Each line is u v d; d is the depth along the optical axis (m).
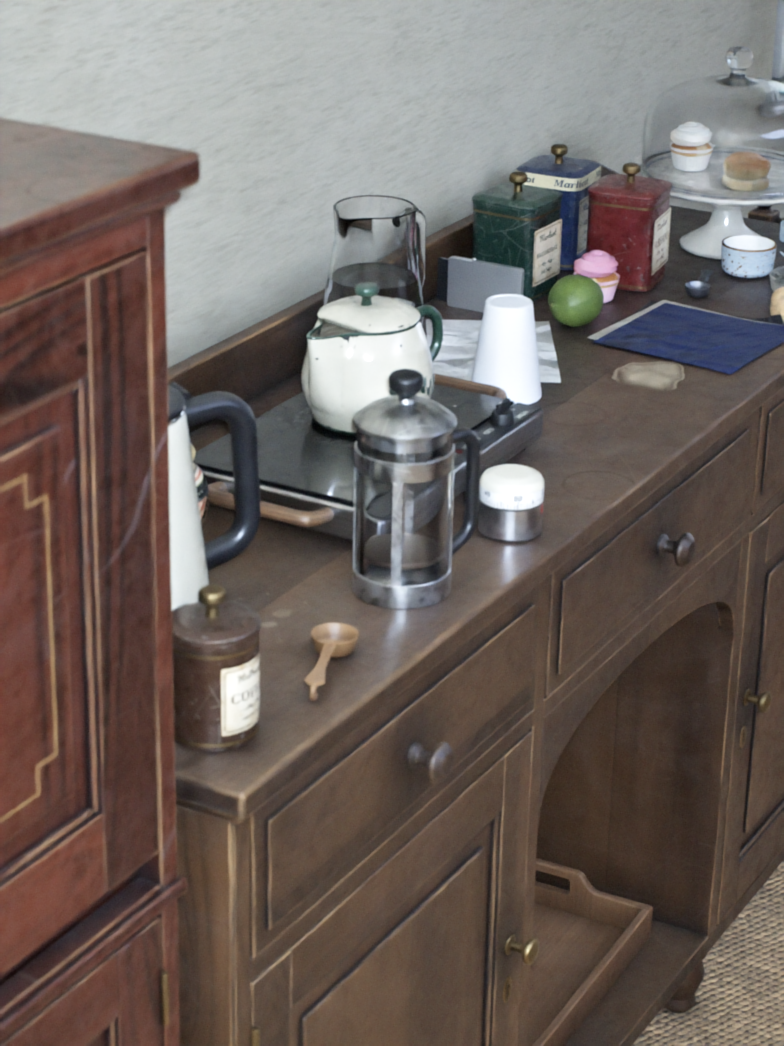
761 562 2.964
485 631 2.290
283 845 2.016
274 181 2.719
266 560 2.307
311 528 2.349
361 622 2.188
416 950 2.318
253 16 2.610
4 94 2.268
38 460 1.647
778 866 3.502
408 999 2.326
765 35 3.947
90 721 1.776
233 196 2.652
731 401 2.720
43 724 1.720
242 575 2.275
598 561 2.488
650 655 3.004
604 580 2.514
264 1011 2.061
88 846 1.801
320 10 2.727
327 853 2.090
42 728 1.720
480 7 3.061
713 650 2.957
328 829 2.082
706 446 2.647
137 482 1.754
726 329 2.934
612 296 3.031
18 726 1.694
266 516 2.324
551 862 3.134
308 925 2.102
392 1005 2.297
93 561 1.730
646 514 2.579
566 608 2.441
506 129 3.198
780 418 2.895
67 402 1.672
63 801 1.765
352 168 2.866
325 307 2.485
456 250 3.053
